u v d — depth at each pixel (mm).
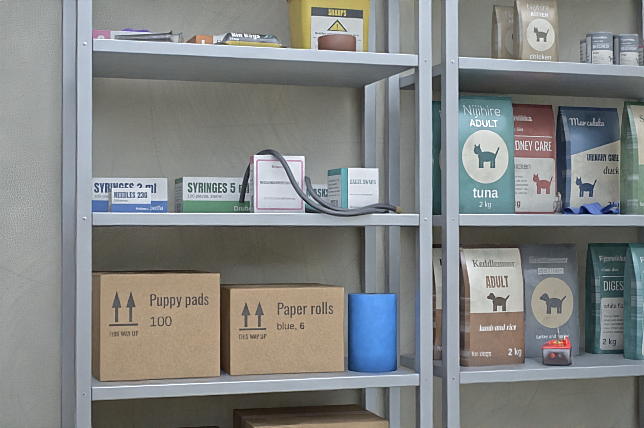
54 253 3059
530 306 3235
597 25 3580
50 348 3051
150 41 2680
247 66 2884
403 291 3363
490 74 3034
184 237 3167
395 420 3289
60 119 3071
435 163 3160
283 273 3252
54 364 3053
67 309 3013
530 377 2965
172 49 2695
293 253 3263
